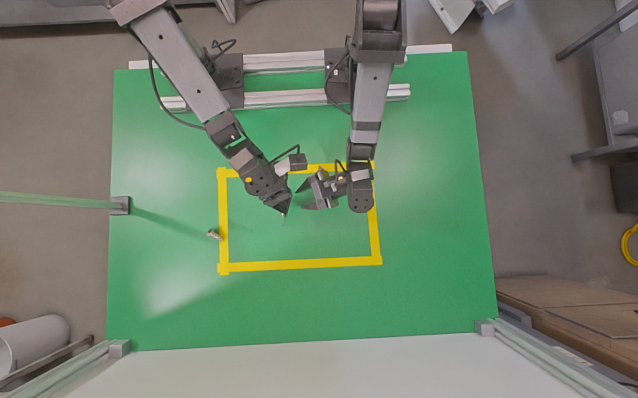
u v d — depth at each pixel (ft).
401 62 1.324
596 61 4.805
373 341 2.439
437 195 2.650
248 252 2.598
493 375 1.832
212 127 1.518
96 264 5.071
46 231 5.141
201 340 2.512
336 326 2.521
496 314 2.527
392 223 2.622
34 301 5.002
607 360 2.463
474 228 2.614
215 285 2.566
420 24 5.570
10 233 5.140
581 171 5.225
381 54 1.303
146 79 2.792
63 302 4.998
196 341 2.512
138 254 2.600
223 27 5.580
